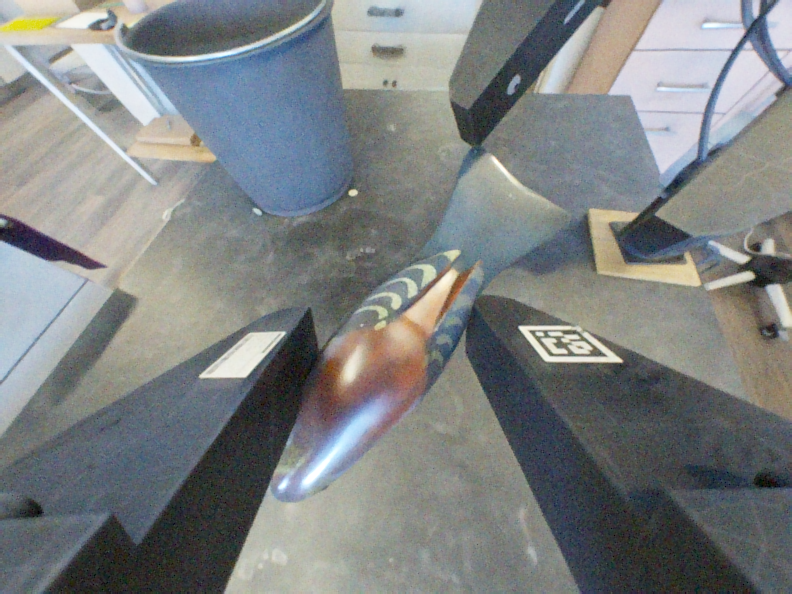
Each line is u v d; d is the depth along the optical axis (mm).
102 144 2127
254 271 479
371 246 485
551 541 280
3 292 455
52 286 512
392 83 1348
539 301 409
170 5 400
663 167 1070
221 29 453
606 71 925
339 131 456
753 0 670
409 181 559
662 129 955
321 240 501
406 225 502
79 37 1030
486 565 275
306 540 296
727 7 688
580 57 1138
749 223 61
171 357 413
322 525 301
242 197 577
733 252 1114
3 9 2523
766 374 990
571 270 430
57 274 517
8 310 463
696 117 904
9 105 2607
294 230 519
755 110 826
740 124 291
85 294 563
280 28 468
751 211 61
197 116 358
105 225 1669
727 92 832
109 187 1852
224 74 307
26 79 2759
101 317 458
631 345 367
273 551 294
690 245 72
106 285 1439
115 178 1896
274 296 451
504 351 65
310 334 95
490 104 99
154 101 1766
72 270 1511
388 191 550
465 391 356
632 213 463
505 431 67
